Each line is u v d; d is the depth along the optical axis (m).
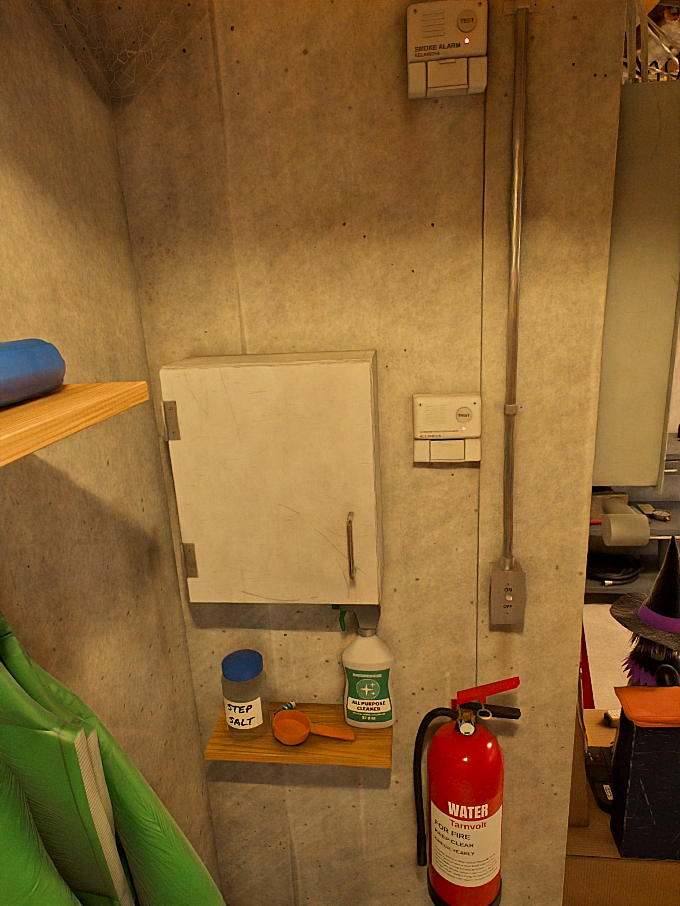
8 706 0.524
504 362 1.016
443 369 1.031
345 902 1.412
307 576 1.008
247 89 0.941
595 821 1.614
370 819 1.332
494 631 1.164
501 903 1.359
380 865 1.367
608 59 0.876
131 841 0.640
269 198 0.983
